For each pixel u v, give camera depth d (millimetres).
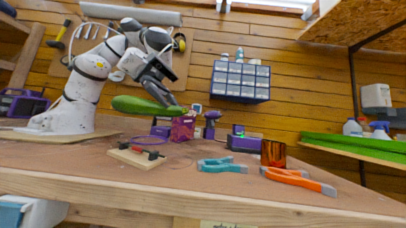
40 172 186
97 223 209
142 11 840
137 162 243
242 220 170
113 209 213
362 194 242
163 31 342
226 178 240
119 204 172
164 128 598
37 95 753
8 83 837
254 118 812
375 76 872
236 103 828
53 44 792
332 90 851
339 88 854
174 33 887
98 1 953
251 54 891
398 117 731
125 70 285
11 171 180
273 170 291
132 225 209
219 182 221
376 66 885
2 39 889
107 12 857
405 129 784
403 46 839
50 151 268
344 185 276
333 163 768
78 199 173
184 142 543
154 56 265
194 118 640
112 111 809
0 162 199
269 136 793
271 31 924
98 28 880
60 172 191
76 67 410
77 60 413
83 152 285
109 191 175
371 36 784
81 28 869
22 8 937
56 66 833
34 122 372
